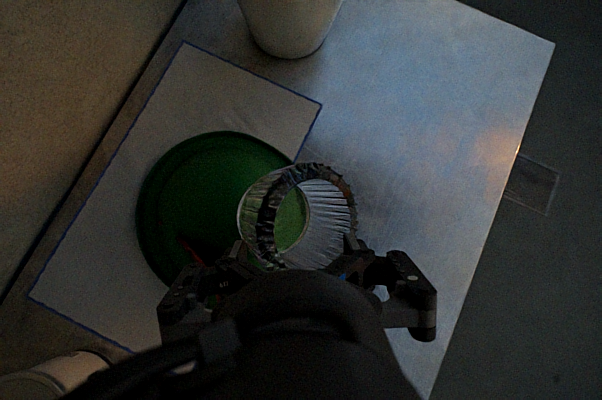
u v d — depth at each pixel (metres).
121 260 0.476
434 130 0.524
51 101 0.410
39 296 0.465
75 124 0.463
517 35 0.558
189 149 0.502
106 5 0.424
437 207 0.502
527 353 1.289
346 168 0.510
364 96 0.532
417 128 0.524
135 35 0.496
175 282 0.201
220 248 0.361
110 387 0.083
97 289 0.468
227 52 0.540
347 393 0.077
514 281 1.337
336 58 0.542
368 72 0.539
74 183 0.513
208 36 0.544
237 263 0.208
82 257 0.476
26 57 0.357
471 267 0.487
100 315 0.462
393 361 0.110
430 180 0.510
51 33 0.371
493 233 1.370
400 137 0.521
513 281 1.337
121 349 0.456
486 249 1.357
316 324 0.107
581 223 1.387
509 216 1.384
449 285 0.482
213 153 0.461
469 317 1.308
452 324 0.472
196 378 0.089
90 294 0.467
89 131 0.494
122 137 0.510
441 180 0.510
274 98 0.526
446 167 0.514
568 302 1.327
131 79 0.531
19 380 0.343
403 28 0.555
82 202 0.490
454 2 0.567
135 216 0.474
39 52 0.368
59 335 0.457
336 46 0.546
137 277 0.473
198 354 0.096
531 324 1.309
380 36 0.552
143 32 0.509
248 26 0.502
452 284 0.482
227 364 0.088
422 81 0.539
